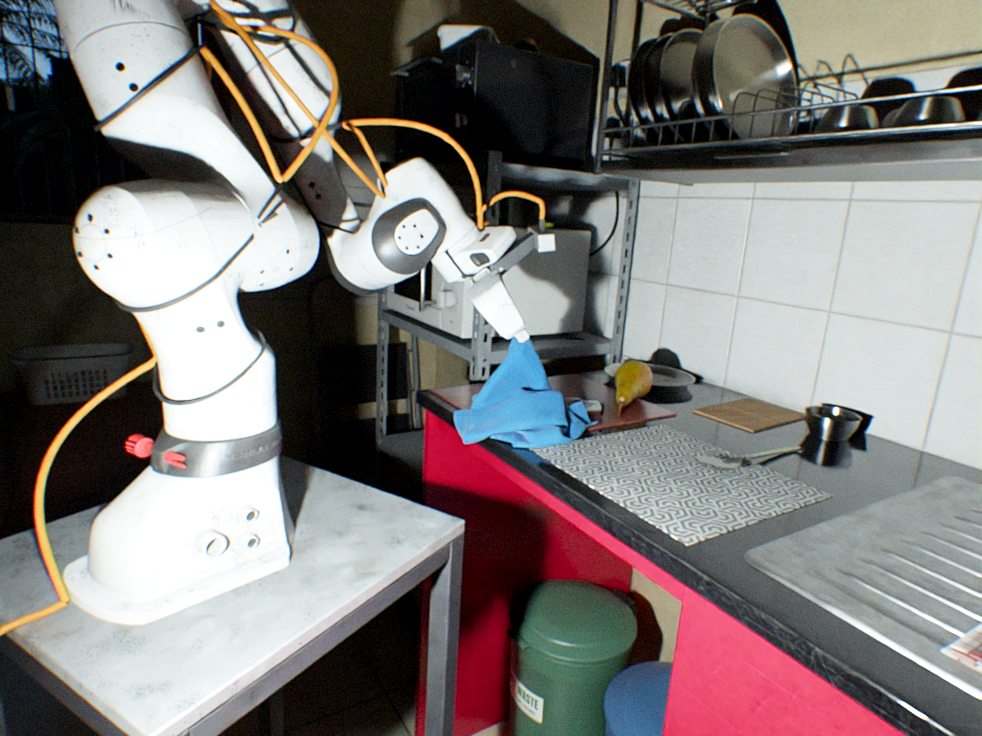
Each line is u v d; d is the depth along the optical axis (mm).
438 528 750
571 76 1459
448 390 1173
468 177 1370
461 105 1390
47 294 3605
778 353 1222
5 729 678
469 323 1410
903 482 878
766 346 1243
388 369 2351
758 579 609
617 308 1522
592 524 816
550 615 1275
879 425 1069
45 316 3625
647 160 1113
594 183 1398
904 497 817
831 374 1134
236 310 589
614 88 1511
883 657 507
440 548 739
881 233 1043
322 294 2235
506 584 1391
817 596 580
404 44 2188
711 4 1291
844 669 495
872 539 713
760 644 584
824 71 1108
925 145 737
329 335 2289
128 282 512
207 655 518
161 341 578
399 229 801
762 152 919
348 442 2283
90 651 514
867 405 1083
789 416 1147
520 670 1269
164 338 574
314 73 743
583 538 1493
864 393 1086
